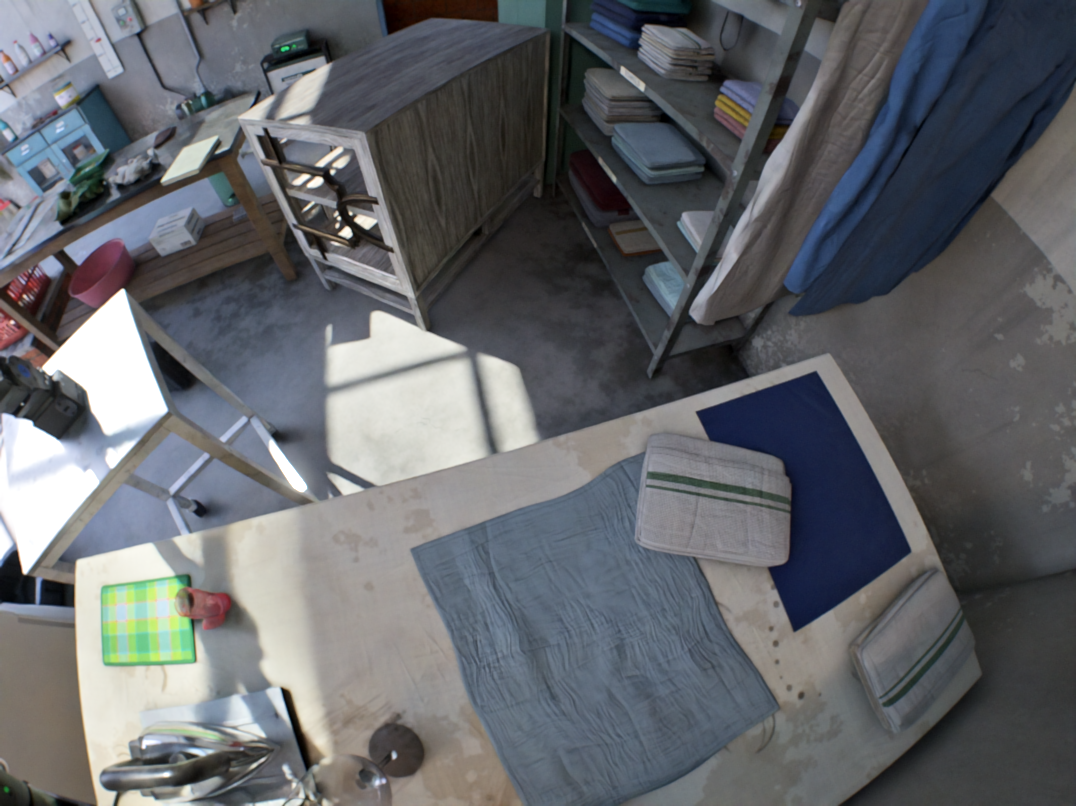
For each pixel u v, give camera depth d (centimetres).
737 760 39.1
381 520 52.2
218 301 168.9
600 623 47.3
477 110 124.1
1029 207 47.7
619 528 53.3
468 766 38.4
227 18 192.3
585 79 149.9
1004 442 64.8
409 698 41.9
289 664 42.0
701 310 95.2
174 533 117.6
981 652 49.5
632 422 60.7
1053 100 31.2
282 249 160.8
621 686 43.8
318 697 40.5
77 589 40.7
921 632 42.1
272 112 95.8
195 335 159.1
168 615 41.9
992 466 68.5
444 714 41.3
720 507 52.4
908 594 45.8
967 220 58.6
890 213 49.9
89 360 57.4
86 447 49.2
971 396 72.1
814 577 50.3
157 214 206.3
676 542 50.1
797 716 41.4
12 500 42.1
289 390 148.3
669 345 138.5
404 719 40.5
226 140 112.8
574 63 155.3
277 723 37.1
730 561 50.5
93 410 52.6
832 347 114.4
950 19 23.4
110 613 40.1
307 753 36.8
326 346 158.5
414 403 148.5
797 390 64.8
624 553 51.8
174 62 197.3
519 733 40.7
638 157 130.6
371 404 147.4
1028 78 27.8
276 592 46.2
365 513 52.4
